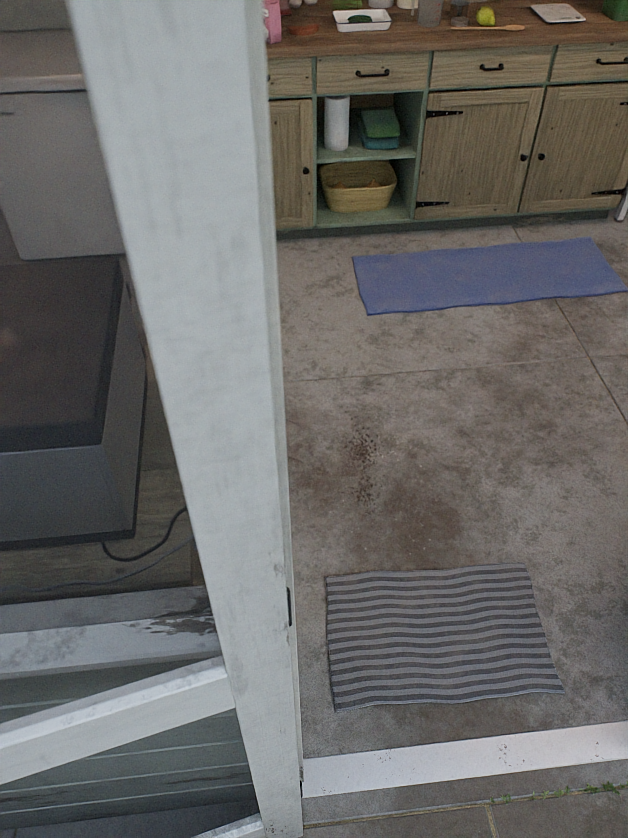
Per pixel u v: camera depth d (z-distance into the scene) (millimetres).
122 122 362
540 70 2856
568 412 2559
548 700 1827
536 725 1783
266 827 1449
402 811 1650
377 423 2529
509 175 3196
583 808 1650
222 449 568
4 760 841
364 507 2267
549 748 1740
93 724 849
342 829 1623
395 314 2974
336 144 3107
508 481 2337
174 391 506
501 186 3233
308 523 2225
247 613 776
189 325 468
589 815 1639
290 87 2797
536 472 2363
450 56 2776
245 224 427
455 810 1650
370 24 2759
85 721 837
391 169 3392
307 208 3200
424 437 2479
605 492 2301
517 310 2986
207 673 874
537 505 2267
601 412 2557
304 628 1974
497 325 2916
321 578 2086
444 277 3149
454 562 2120
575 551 2144
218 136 383
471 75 2840
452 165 3128
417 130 3040
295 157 3020
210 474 585
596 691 1842
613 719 1792
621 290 3061
